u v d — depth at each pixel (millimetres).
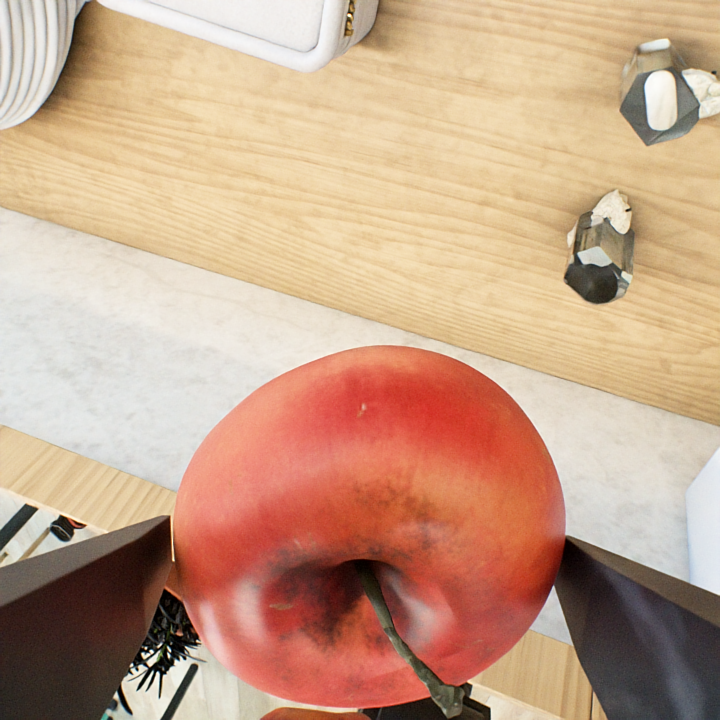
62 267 352
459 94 254
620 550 250
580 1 220
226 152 309
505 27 233
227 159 311
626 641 86
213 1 214
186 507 97
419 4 239
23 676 69
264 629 92
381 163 284
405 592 96
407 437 87
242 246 342
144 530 98
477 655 95
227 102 292
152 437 269
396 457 86
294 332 330
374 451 86
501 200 275
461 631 93
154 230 358
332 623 96
